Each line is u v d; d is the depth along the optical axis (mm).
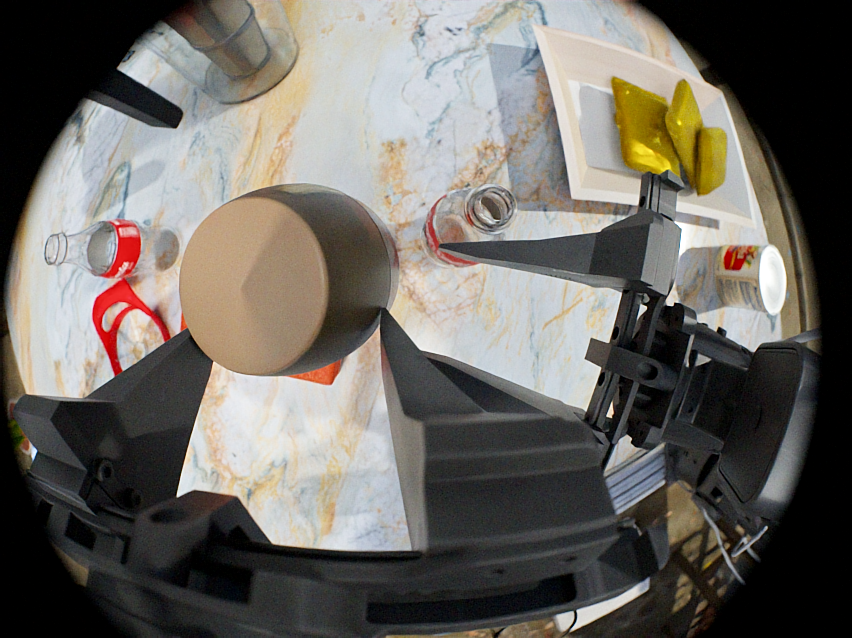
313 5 275
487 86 305
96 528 56
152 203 312
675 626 1617
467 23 288
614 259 118
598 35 287
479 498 51
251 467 365
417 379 87
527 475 54
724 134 249
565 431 53
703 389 112
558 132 314
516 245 133
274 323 95
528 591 58
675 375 113
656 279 114
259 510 375
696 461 307
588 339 352
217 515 52
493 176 323
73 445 54
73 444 54
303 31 283
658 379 114
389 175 320
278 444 361
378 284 116
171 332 338
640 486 365
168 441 95
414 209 326
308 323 93
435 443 52
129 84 137
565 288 343
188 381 107
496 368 354
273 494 372
